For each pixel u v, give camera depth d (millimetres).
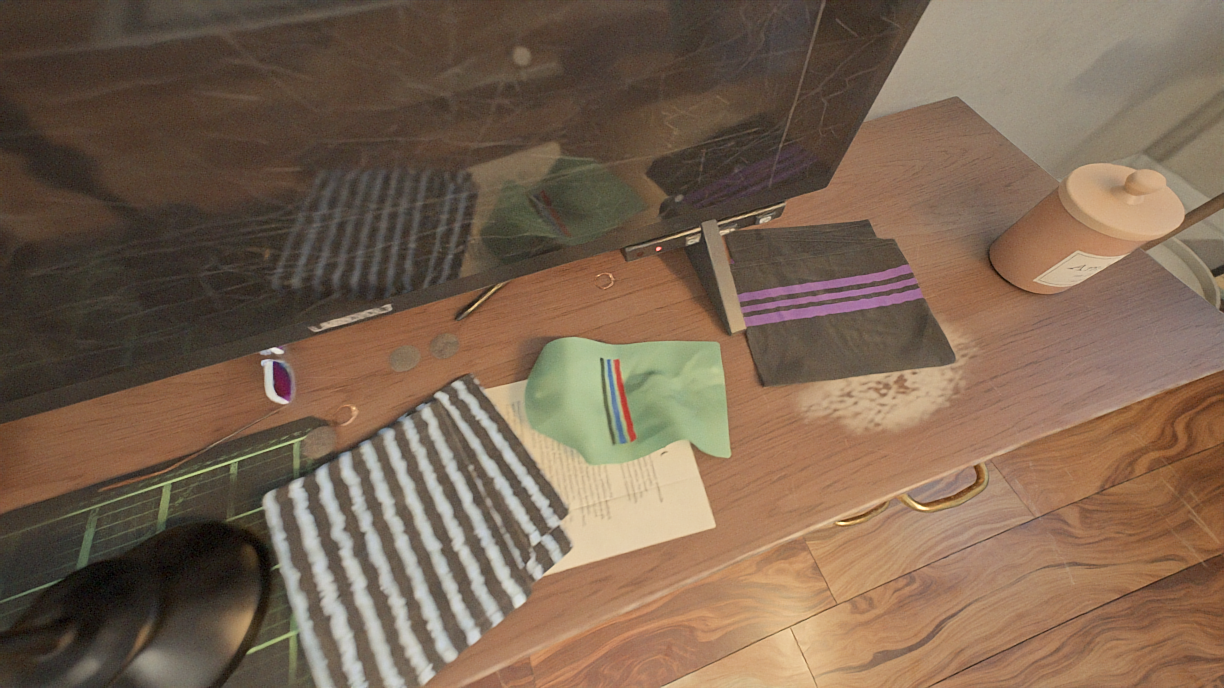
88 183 226
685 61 280
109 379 339
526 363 434
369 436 400
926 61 652
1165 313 460
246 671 320
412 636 318
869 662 796
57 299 272
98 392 347
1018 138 932
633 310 463
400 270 344
